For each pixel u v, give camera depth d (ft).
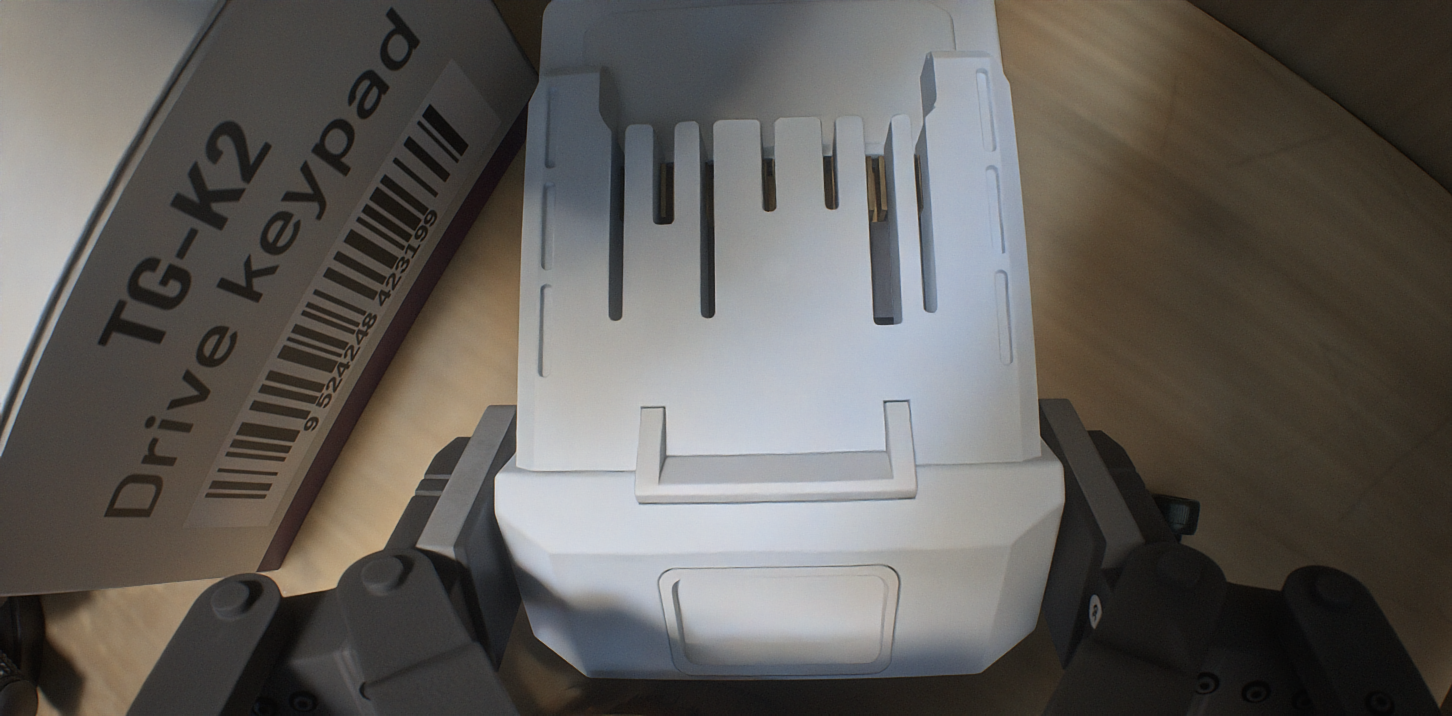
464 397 0.531
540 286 0.387
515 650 0.504
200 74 0.283
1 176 0.272
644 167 0.392
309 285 0.416
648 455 0.359
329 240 0.414
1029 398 0.366
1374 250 0.504
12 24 0.286
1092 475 0.368
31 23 0.284
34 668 0.511
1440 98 0.455
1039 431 0.366
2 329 0.261
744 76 0.441
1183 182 0.521
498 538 0.383
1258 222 0.513
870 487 0.345
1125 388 0.504
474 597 0.352
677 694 0.444
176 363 0.346
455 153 0.483
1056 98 0.536
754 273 0.381
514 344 0.534
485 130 0.500
